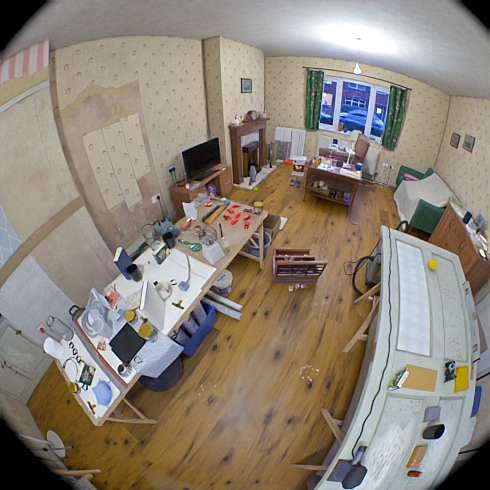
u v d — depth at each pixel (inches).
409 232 94.36
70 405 25.18
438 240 71.73
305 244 88.98
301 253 82.94
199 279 40.06
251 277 75.48
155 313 29.10
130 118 60.31
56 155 32.49
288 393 42.43
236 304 64.41
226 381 45.65
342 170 97.72
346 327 57.28
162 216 98.58
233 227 53.19
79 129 42.38
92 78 35.89
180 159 96.47
